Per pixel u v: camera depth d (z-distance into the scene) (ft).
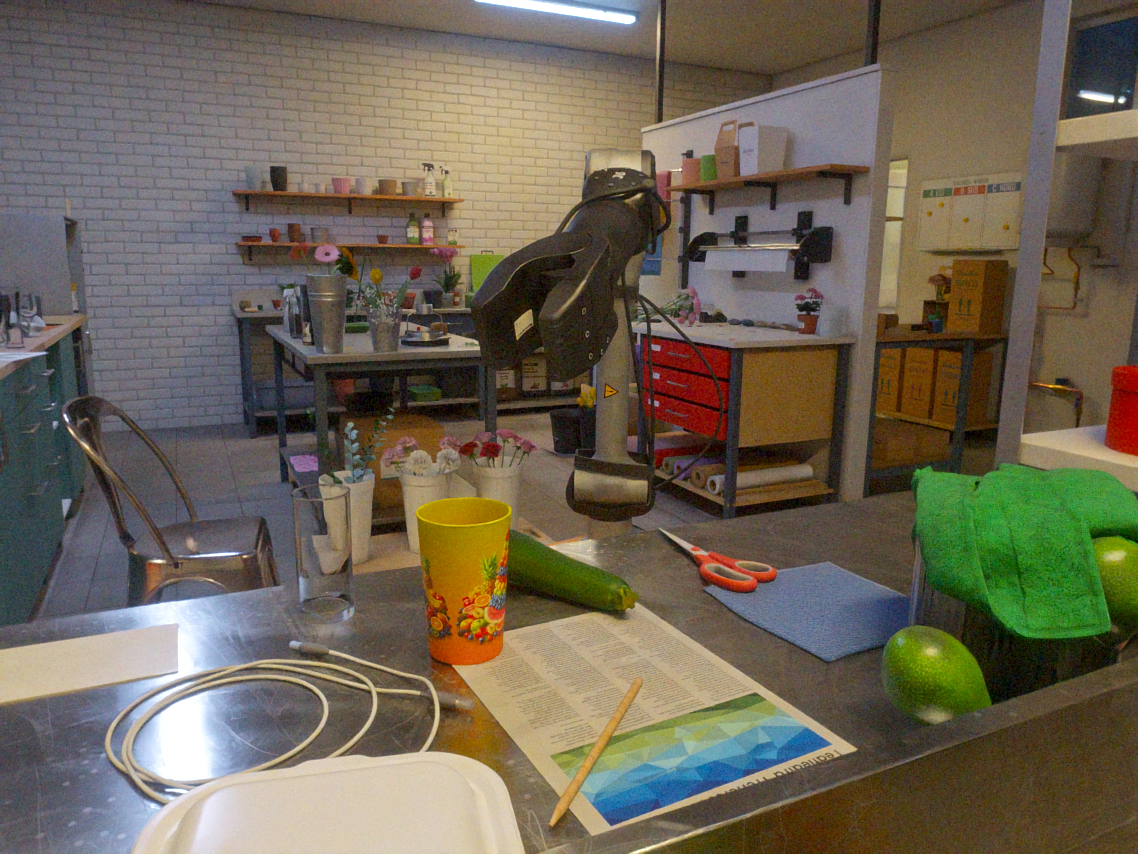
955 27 19.142
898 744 1.318
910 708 1.836
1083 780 1.513
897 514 3.630
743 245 14.147
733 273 15.195
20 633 2.390
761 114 14.286
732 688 2.123
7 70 17.051
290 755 1.809
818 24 19.669
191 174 18.889
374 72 20.194
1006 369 3.659
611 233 2.336
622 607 2.500
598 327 2.147
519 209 22.447
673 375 13.321
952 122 19.430
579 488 3.793
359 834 1.303
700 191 15.555
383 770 1.472
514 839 1.359
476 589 2.181
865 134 12.185
